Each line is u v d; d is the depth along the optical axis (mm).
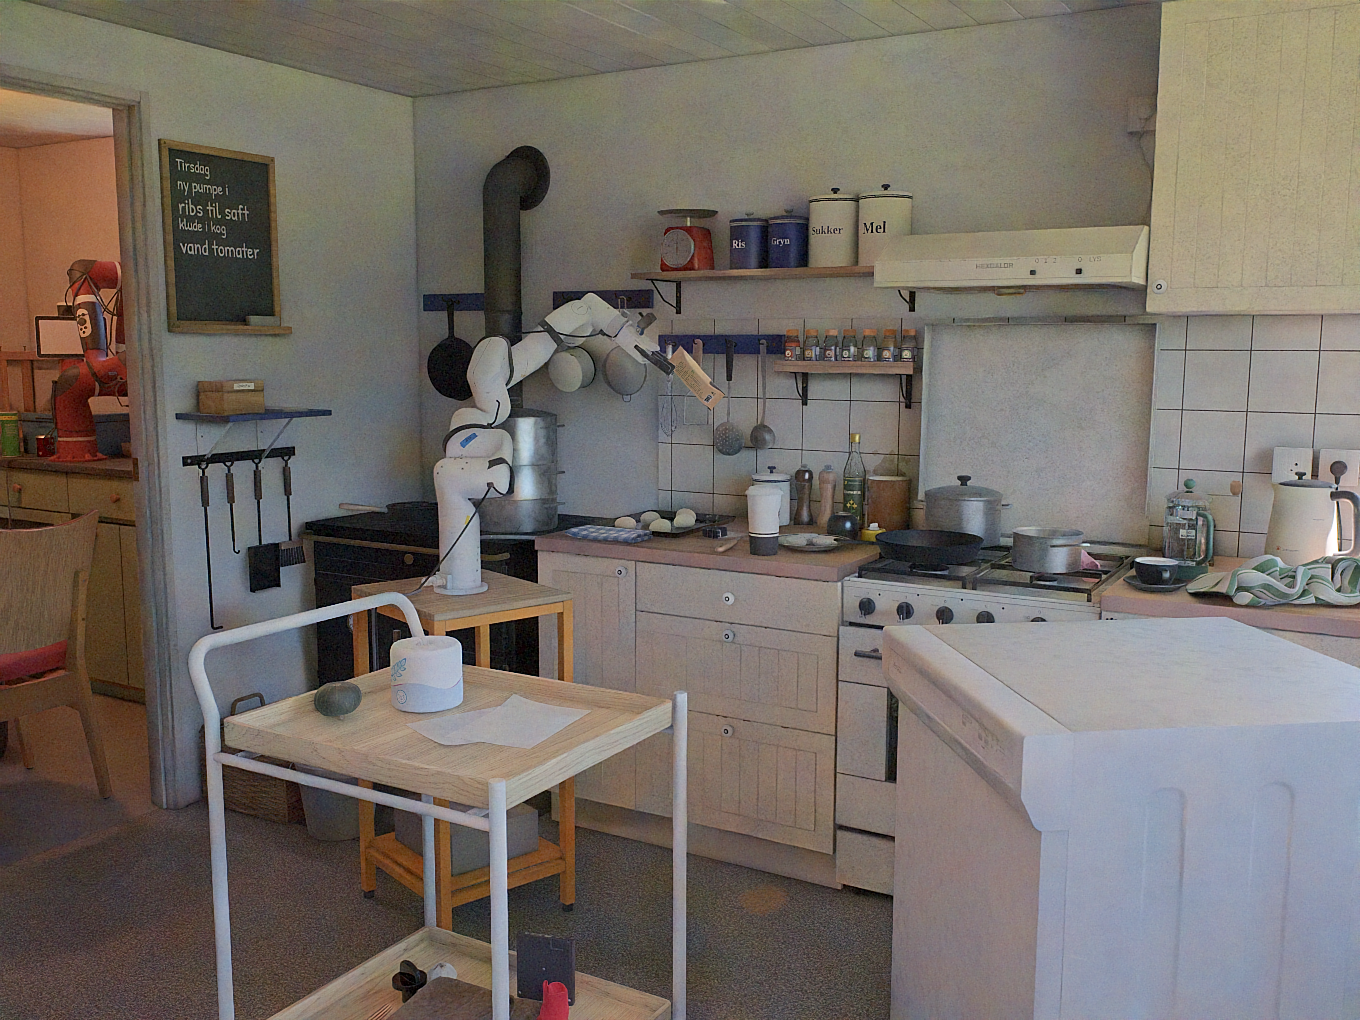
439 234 4273
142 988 2621
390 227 4216
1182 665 1895
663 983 2649
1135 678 1821
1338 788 1629
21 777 3886
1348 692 1750
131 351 3477
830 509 3551
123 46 3308
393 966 2239
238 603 3772
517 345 3196
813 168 3550
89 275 4604
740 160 3664
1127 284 2835
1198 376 3088
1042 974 1610
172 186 3461
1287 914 1645
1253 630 2129
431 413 4385
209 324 3589
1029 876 1622
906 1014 2161
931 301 3420
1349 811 1636
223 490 3693
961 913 1879
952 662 1915
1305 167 2644
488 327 3982
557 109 3969
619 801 3353
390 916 2954
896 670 2096
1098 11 3116
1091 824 1590
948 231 3373
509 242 3936
